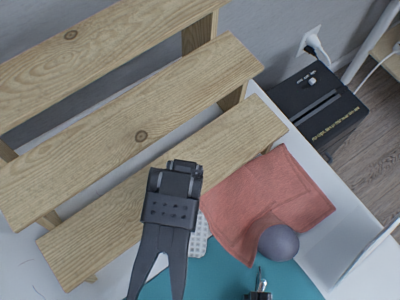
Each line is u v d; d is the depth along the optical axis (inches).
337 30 51.30
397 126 61.21
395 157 59.05
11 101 17.86
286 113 40.84
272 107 28.33
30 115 17.86
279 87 42.11
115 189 22.45
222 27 33.43
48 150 20.13
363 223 25.04
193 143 23.75
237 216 24.88
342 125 40.44
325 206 25.38
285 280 23.41
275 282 23.35
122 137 20.53
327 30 49.10
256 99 25.13
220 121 24.41
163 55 31.36
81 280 20.41
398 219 17.92
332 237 24.63
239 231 24.39
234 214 24.95
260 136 24.06
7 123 17.41
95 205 22.04
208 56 22.78
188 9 20.34
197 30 24.06
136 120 20.96
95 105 28.08
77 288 23.01
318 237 24.60
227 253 23.98
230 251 23.98
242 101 25.04
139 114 21.11
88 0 22.33
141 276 13.87
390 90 63.88
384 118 61.73
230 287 23.19
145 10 20.24
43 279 23.16
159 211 14.08
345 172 57.85
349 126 40.68
